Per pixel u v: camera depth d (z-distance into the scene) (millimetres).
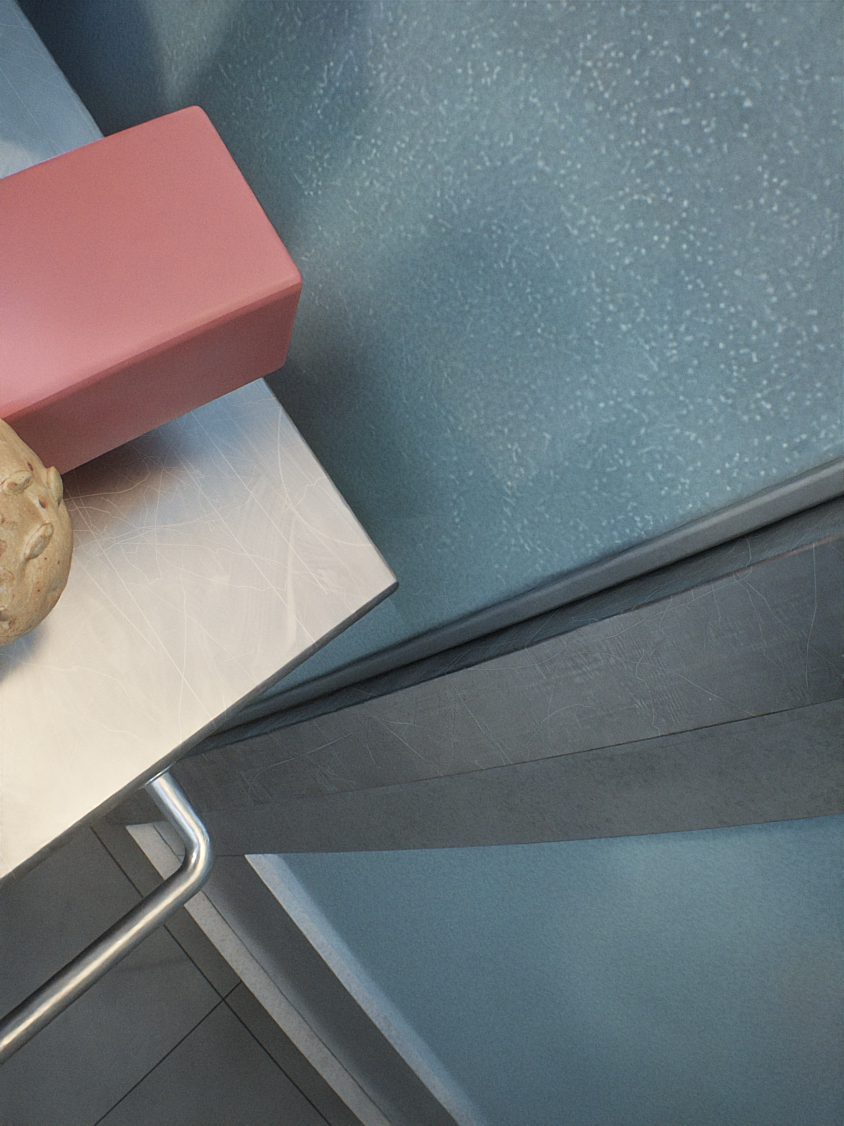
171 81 1593
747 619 276
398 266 1822
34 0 903
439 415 1716
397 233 1868
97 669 276
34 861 240
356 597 358
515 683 370
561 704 357
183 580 309
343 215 1770
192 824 294
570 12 2704
